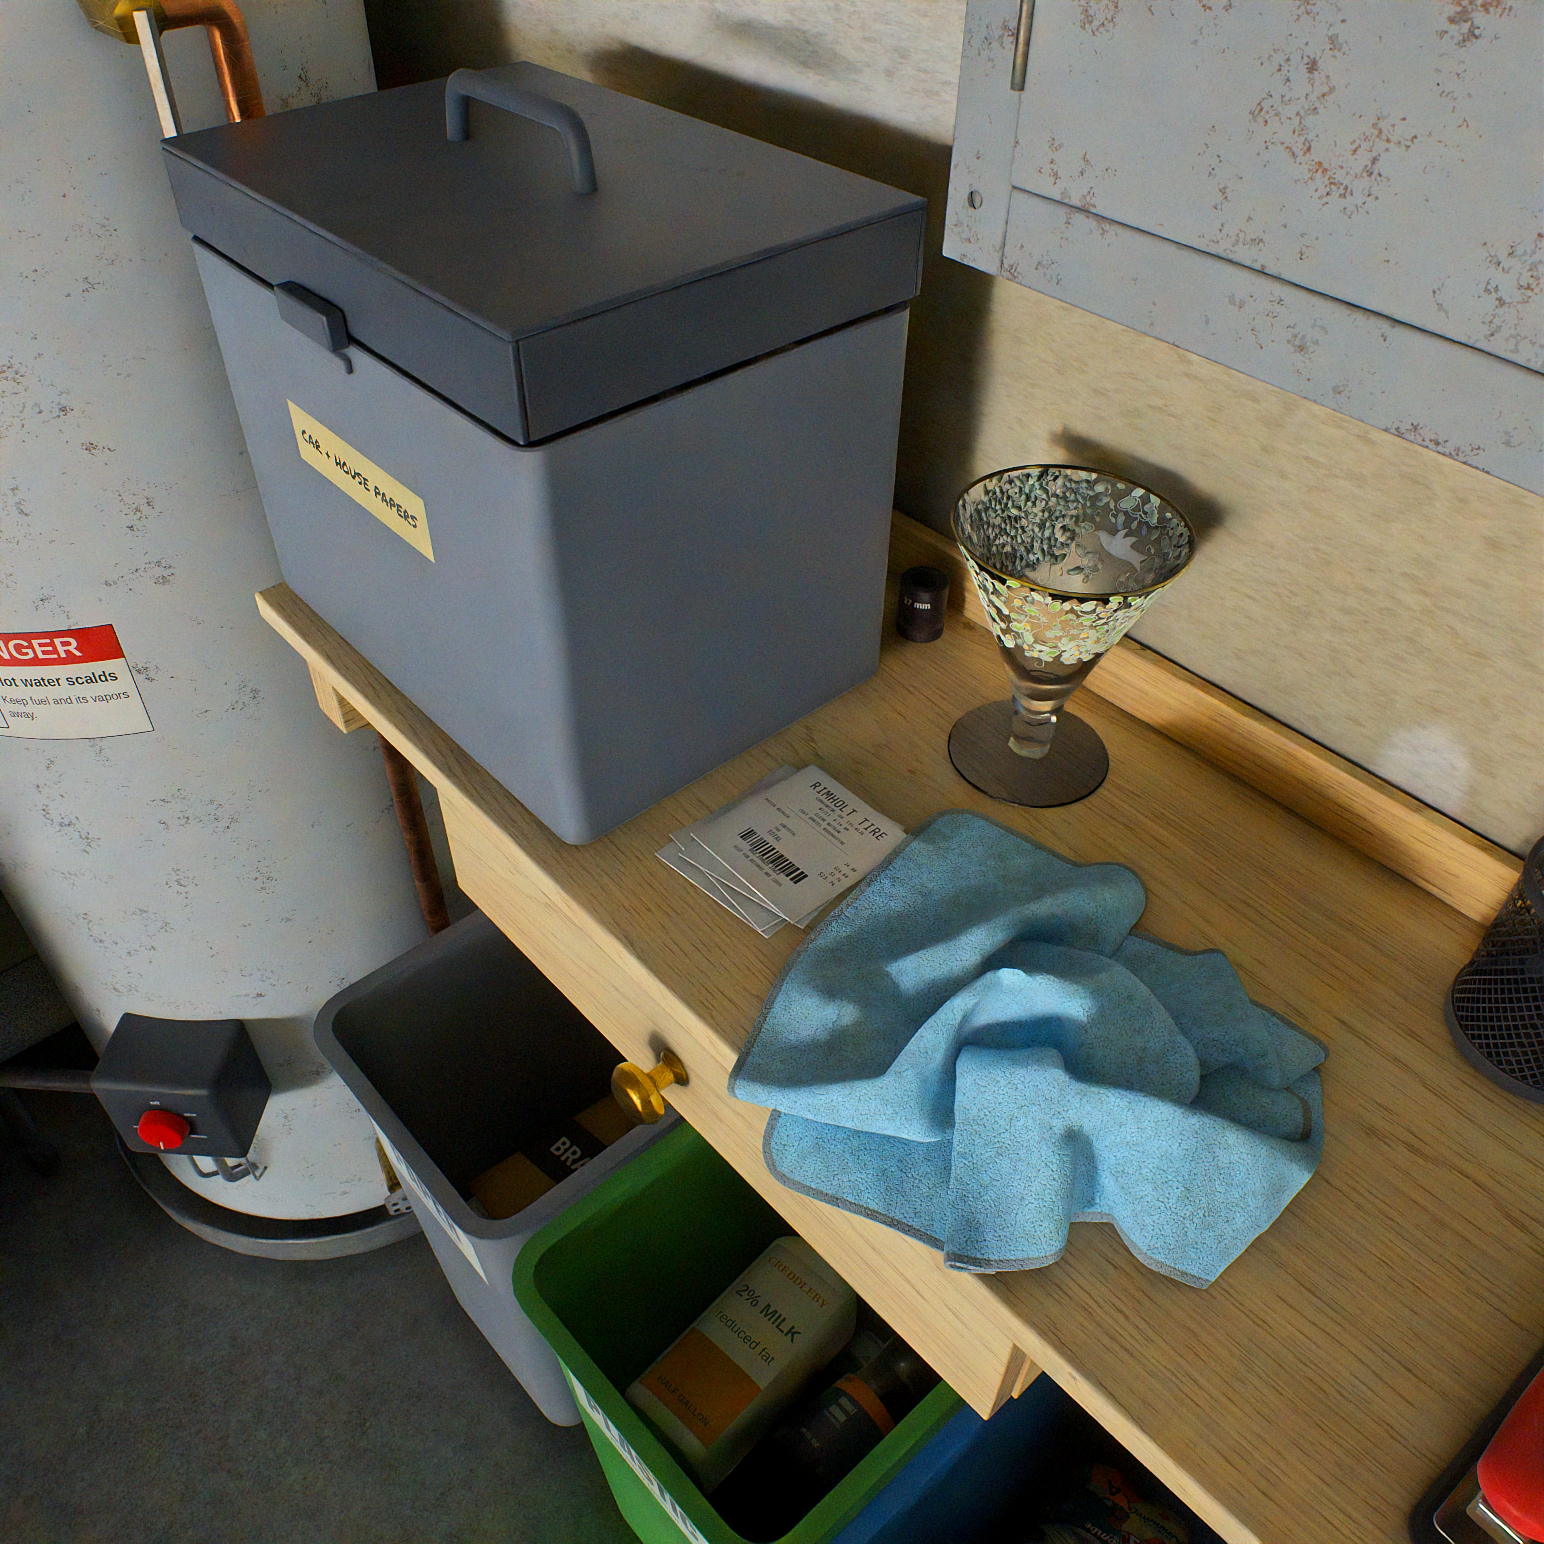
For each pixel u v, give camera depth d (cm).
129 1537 122.2
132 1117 116.1
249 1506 124.7
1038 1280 49.4
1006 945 61.0
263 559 91.5
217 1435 129.7
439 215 56.0
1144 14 45.4
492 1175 133.5
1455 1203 51.8
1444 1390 46.2
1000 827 67.5
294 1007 119.6
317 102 80.8
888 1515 80.7
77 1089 119.0
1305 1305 48.6
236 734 98.4
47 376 76.5
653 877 64.8
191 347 80.1
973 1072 53.7
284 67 77.2
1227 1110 53.0
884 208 57.2
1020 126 51.5
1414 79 39.7
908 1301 55.6
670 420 54.5
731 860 65.0
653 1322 112.8
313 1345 137.1
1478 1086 56.1
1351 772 65.4
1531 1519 37.8
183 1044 116.0
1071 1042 54.0
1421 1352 47.2
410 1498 125.8
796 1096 53.6
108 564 85.6
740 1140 61.9
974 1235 49.9
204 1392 132.9
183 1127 115.2
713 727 68.1
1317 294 46.0
